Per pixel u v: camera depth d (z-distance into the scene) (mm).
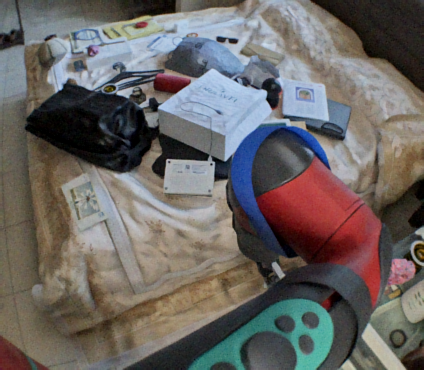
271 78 1644
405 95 1656
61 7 3451
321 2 2411
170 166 1352
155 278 1389
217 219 1352
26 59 2008
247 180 346
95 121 1317
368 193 1684
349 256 283
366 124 1663
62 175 1386
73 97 1457
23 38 2941
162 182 1409
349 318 224
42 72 1818
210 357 174
